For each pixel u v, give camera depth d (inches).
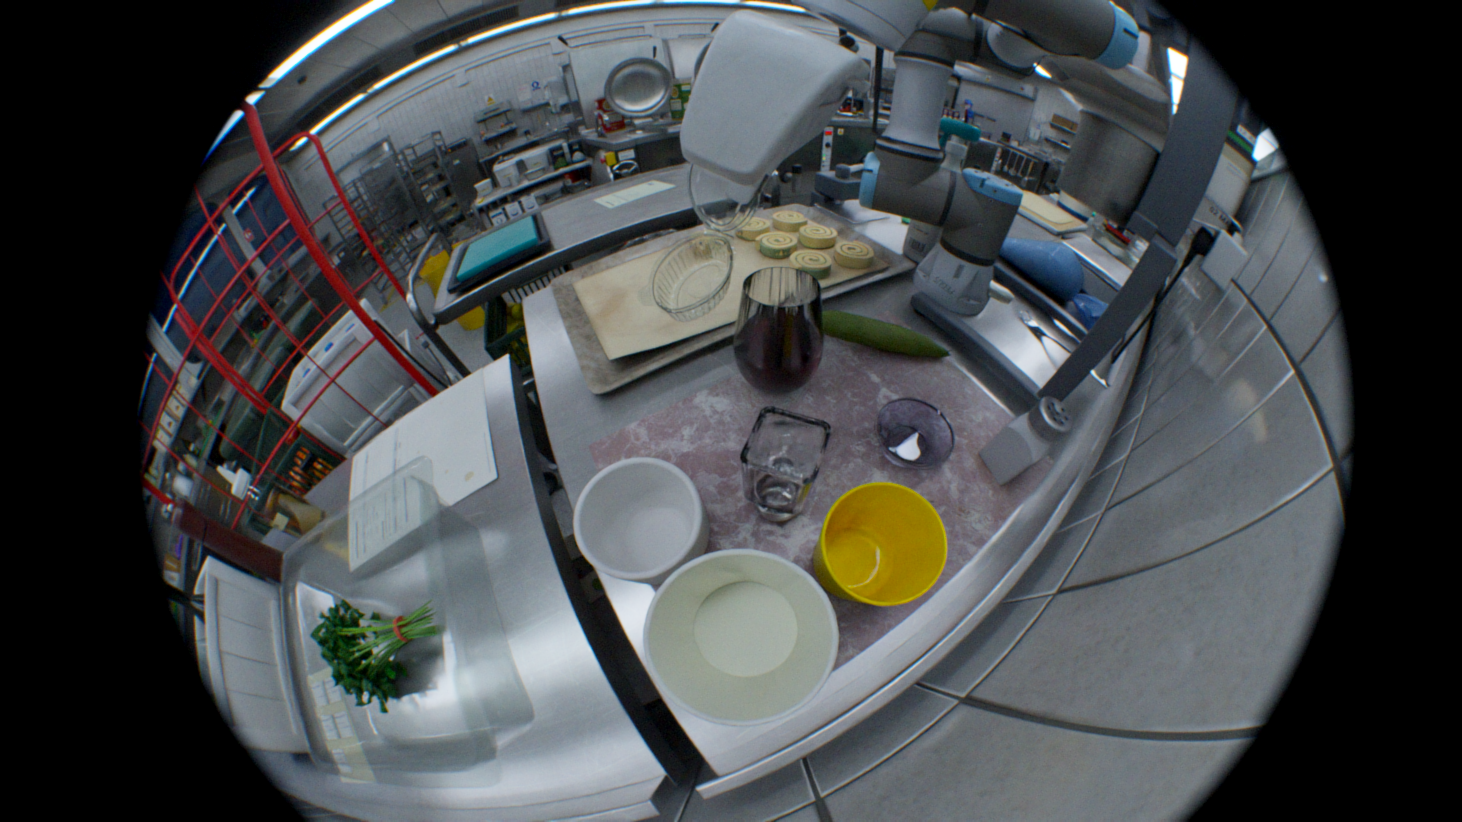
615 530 10.00
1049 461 11.55
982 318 16.94
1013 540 9.61
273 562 6.51
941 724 4.76
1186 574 2.32
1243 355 2.79
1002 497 10.87
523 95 114.62
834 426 12.94
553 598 9.44
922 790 3.00
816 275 17.98
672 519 10.77
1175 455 4.99
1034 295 17.54
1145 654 2.05
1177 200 4.21
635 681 26.92
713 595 9.30
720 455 12.38
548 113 134.27
